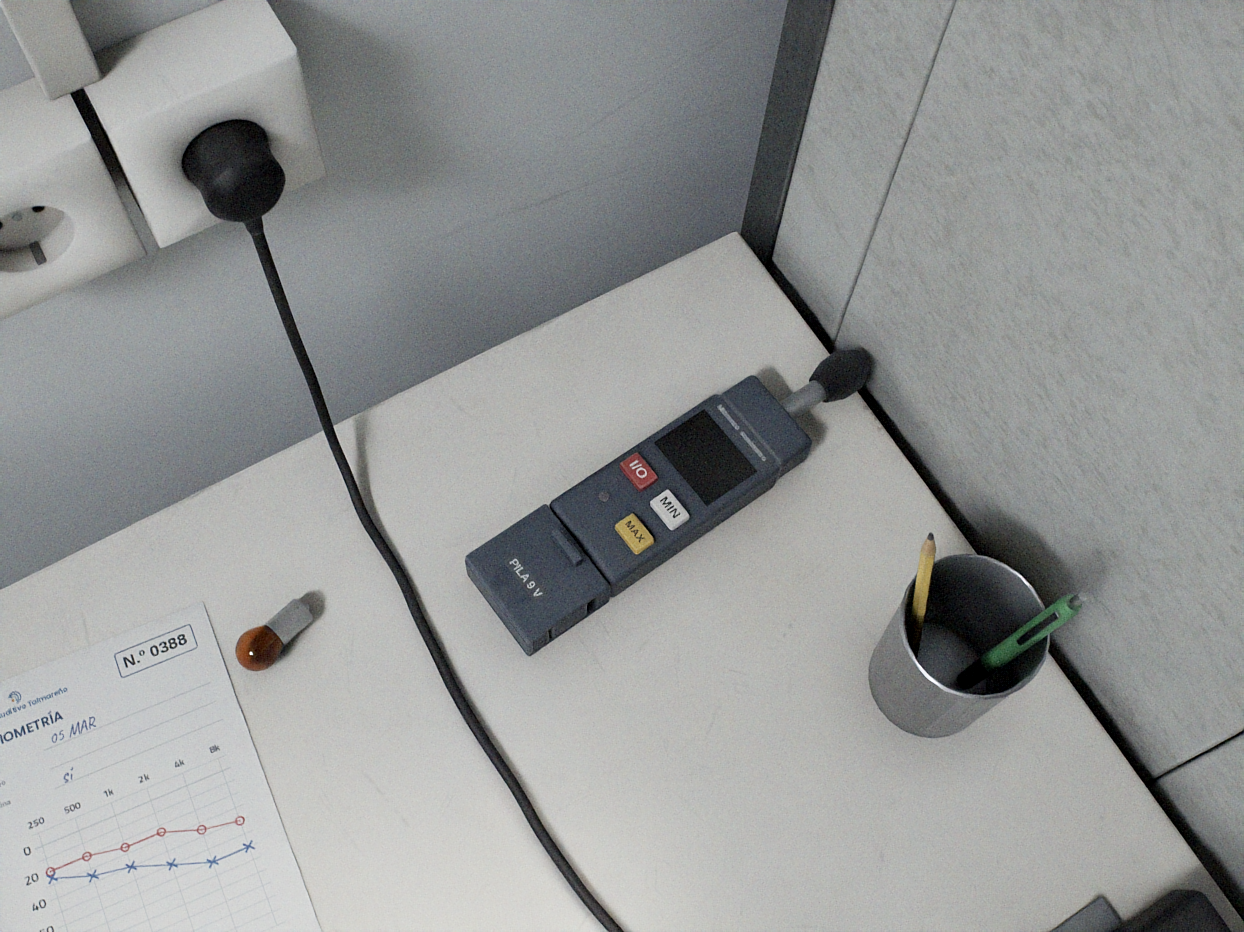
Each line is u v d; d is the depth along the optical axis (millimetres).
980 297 667
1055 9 520
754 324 820
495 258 843
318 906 668
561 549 720
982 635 720
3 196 524
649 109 797
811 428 793
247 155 555
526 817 688
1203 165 490
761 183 820
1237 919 685
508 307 902
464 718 708
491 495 766
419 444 777
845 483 779
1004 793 708
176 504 755
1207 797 693
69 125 528
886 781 708
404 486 765
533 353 805
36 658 714
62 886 665
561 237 865
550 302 928
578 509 735
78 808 681
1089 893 687
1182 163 499
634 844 688
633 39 733
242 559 743
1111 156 532
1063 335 619
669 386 800
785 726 718
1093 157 542
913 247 701
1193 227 510
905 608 703
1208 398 549
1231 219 490
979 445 737
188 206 589
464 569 746
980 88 587
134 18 541
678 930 671
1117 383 599
